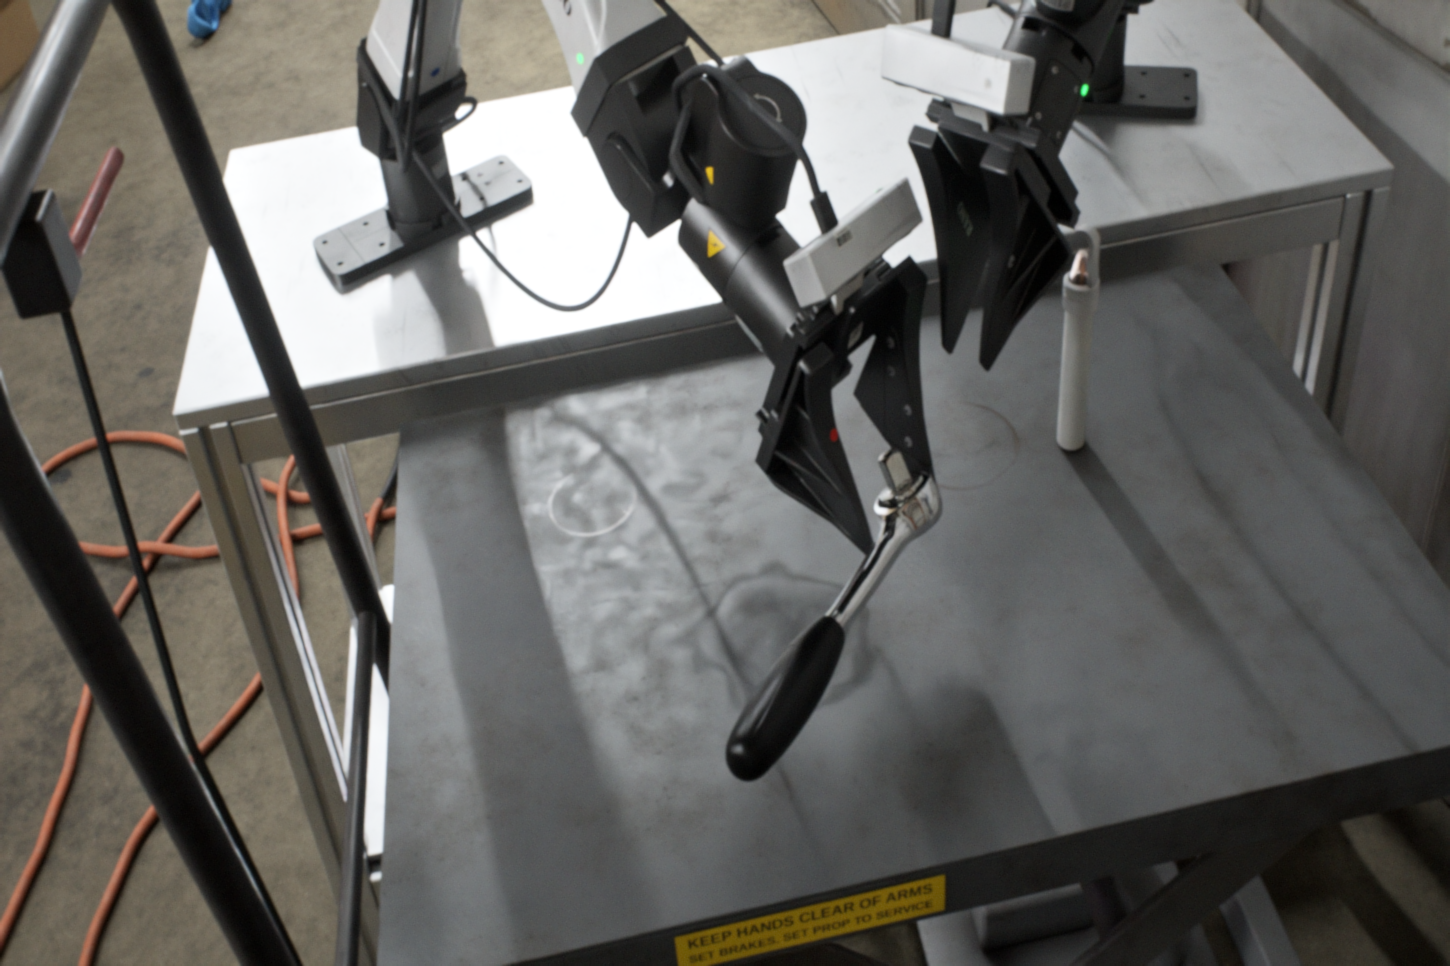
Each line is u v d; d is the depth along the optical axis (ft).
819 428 2.743
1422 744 2.684
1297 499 3.173
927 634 2.996
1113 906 3.178
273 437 3.739
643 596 3.154
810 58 4.693
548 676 3.014
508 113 4.622
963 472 3.341
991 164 2.618
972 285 2.933
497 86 9.676
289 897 5.218
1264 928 4.050
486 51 10.077
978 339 3.695
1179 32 4.576
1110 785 2.686
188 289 8.228
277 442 3.749
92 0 2.584
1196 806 2.642
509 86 9.659
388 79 3.738
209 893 2.434
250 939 2.509
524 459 3.527
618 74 2.907
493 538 3.334
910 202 2.700
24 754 5.832
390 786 2.847
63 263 2.236
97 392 7.589
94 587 2.114
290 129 9.519
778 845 2.662
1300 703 2.778
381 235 4.092
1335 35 4.816
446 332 3.780
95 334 7.987
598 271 3.917
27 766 5.785
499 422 3.641
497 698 2.984
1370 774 2.681
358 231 4.120
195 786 2.342
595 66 2.907
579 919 2.591
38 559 2.033
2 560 6.699
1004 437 3.414
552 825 2.743
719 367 3.716
